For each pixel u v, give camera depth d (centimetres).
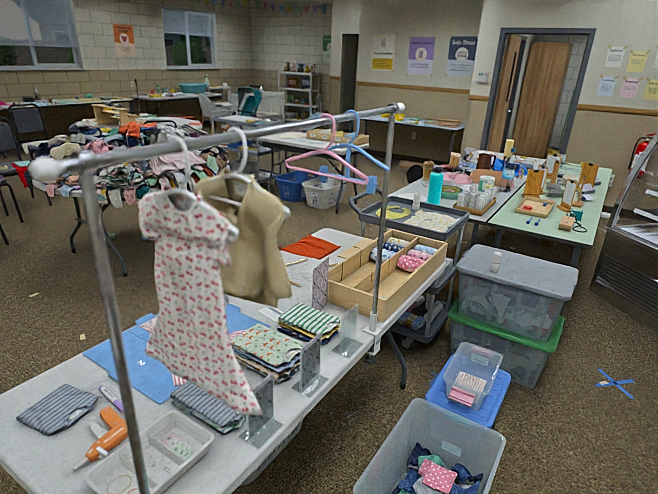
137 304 314.3
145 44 905.1
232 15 1073.5
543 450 210.2
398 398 238.3
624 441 217.2
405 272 211.2
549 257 418.0
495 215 295.5
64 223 448.8
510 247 436.7
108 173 307.4
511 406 236.1
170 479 103.2
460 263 249.2
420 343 284.8
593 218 297.7
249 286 92.7
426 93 719.9
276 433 120.3
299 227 464.1
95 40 821.2
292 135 542.5
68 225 444.4
